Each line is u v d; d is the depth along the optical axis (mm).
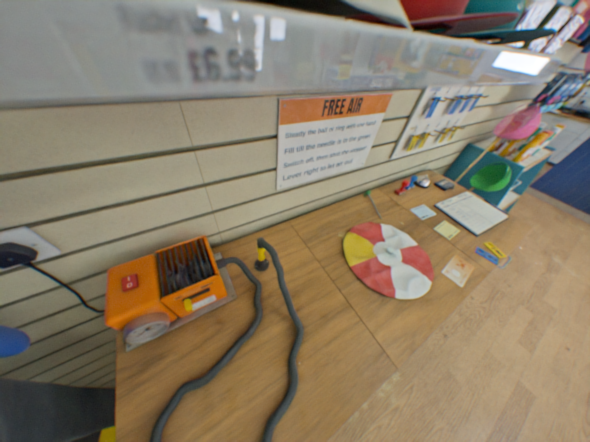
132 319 382
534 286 1716
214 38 104
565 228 2354
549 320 1506
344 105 542
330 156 655
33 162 306
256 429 367
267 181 592
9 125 269
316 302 546
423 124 810
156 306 394
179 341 451
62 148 312
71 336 601
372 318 531
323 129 561
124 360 418
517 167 1124
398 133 786
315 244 690
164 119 357
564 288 1732
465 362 1251
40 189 332
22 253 356
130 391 385
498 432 1034
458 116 926
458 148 1266
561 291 1706
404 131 777
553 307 1588
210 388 400
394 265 641
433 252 718
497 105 1123
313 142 574
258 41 114
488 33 339
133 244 498
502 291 1648
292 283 579
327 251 674
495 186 1129
